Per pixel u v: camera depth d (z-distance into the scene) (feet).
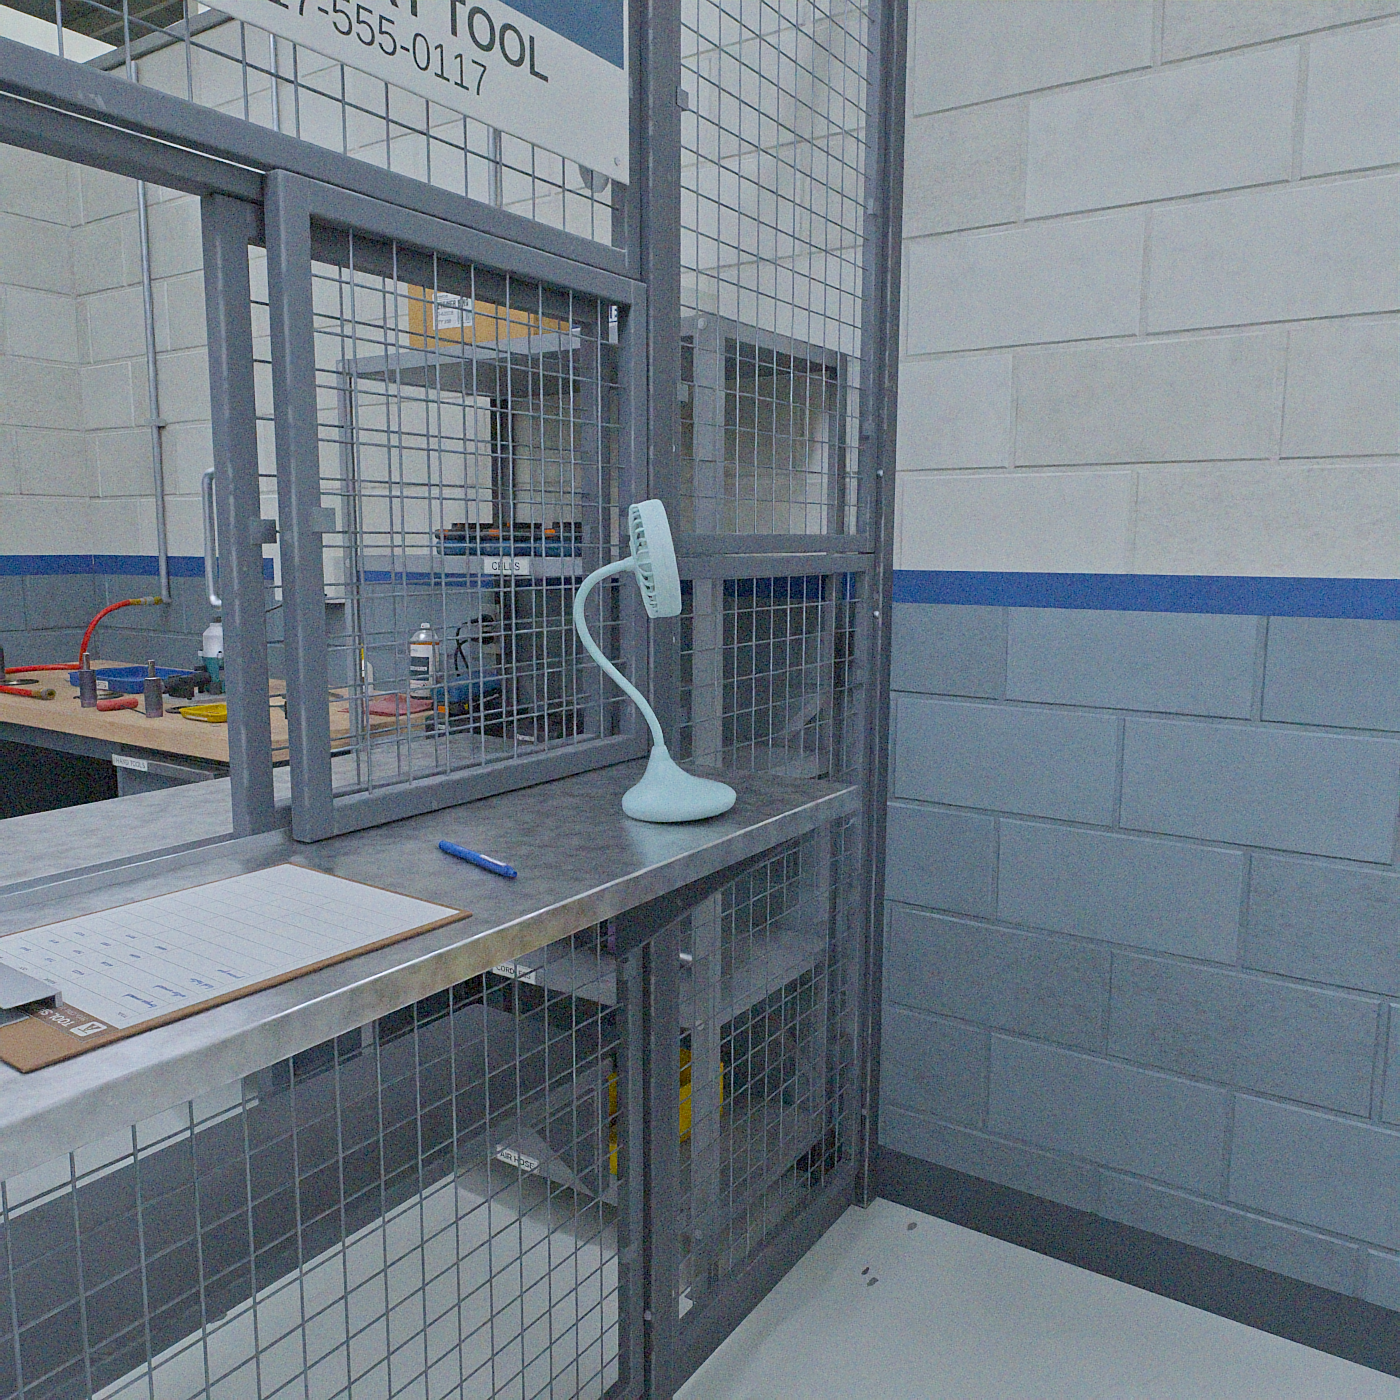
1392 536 5.419
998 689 6.580
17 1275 3.574
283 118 9.396
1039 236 6.165
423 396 8.878
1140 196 5.865
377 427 9.183
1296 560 5.654
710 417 5.690
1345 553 5.534
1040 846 6.534
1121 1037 6.398
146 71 10.341
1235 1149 6.124
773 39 6.914
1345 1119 5.821
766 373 6.996
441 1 3.614
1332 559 5.567
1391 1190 5.729
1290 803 5.789
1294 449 5.605
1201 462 5.856
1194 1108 6.219
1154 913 6.223
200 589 10.758
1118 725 6.231
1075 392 6.151
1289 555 5.669
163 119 2.956
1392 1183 5.723
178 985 2.355
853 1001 7.005
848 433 6.912
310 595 3.413
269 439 9.951
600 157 4.307
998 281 6.313
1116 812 6.289
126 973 2.419
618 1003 5.033
